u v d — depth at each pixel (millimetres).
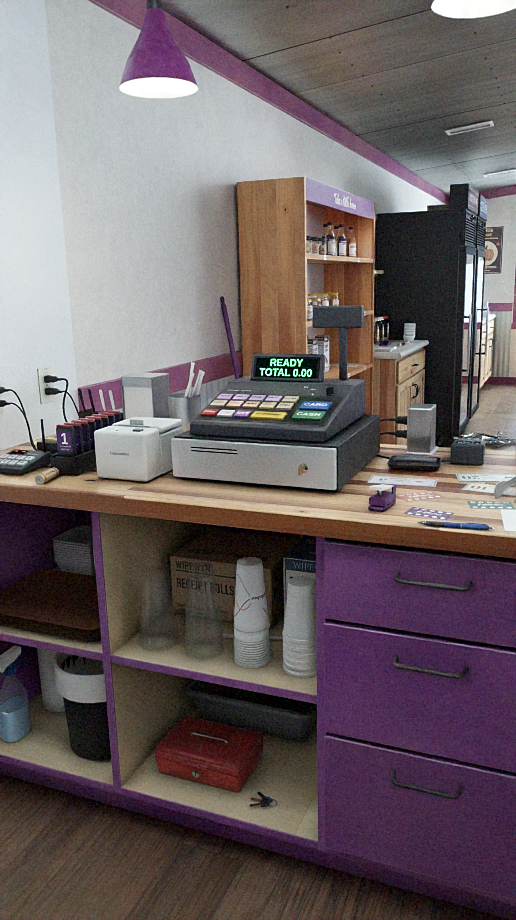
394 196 6613
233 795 1863
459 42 3564
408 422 1968
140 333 2818
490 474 1747
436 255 5698
